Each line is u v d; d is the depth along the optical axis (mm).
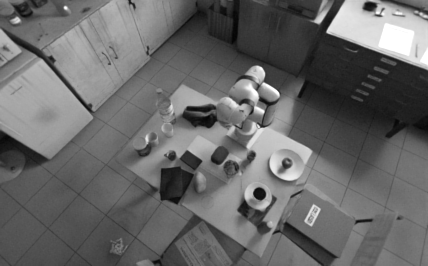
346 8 1976
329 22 2471
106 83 2390
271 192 1332
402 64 1712
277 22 2287
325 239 1424
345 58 1914
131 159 1431
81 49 1978
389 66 1772
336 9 2337
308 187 1648
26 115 1804
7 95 1624
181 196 1308
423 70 1667
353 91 2111
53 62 1816
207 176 1378
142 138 1367
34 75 1714
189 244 1475
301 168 1383
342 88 2152
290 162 1351
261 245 1202
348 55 1882
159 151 1456
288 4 2121
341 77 2068
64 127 2156
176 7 2774
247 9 2357
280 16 2222
